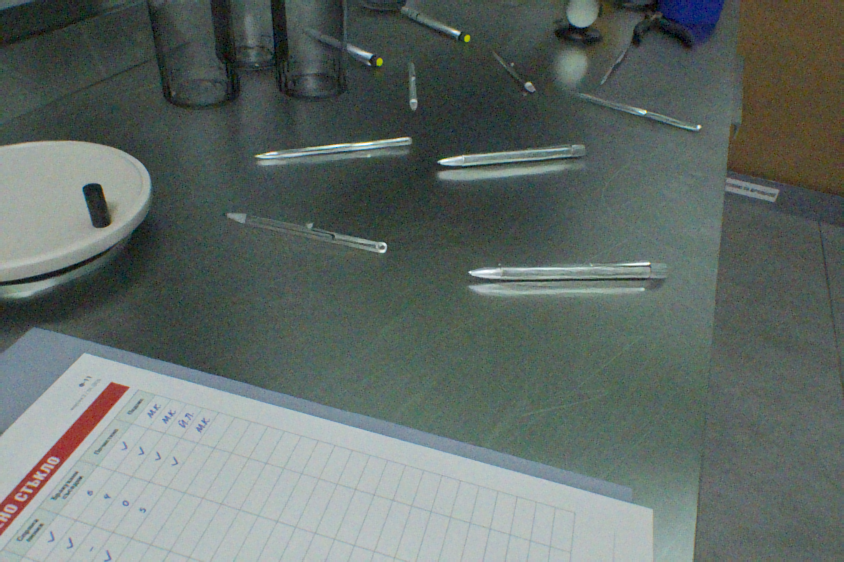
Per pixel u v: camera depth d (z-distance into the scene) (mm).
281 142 560
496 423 331
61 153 461
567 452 320
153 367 342
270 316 384
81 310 378
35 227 389
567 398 348
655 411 345
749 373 1650
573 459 317
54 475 287
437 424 328
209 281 406
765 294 1918
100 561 258
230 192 491
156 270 411
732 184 2314
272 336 371
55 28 577
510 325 391
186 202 476
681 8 925
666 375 366
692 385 361
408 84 671
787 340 1760
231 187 496
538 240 466
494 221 482
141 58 677
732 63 804
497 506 289
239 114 599
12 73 549
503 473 303
